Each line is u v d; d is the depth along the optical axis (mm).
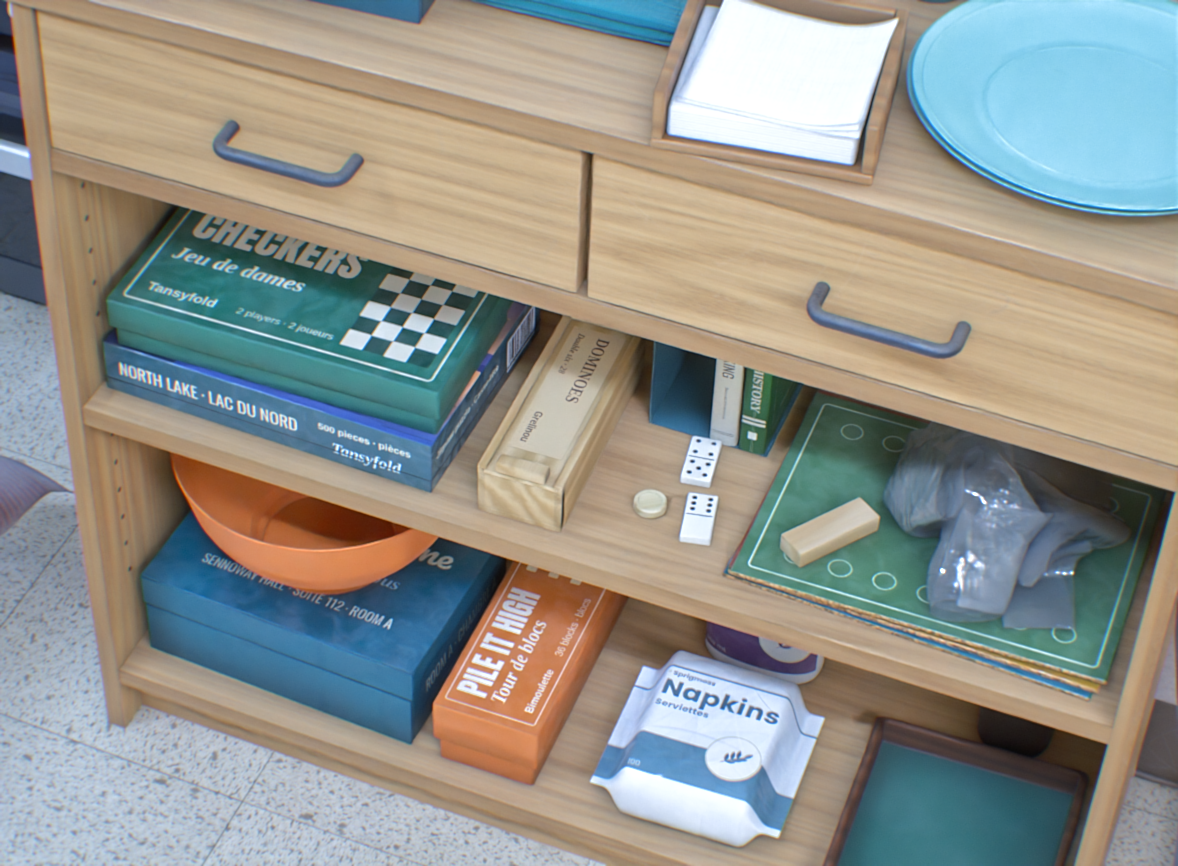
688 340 1752
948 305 1649
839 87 1634
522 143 1695
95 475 2099
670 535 1963
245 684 2249
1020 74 1707
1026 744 2204
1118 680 1873
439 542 2258
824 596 1898
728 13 1693
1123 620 1892
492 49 1715
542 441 1968
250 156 1749
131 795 2250
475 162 1721
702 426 2052
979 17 1735
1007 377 1669
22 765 2268
